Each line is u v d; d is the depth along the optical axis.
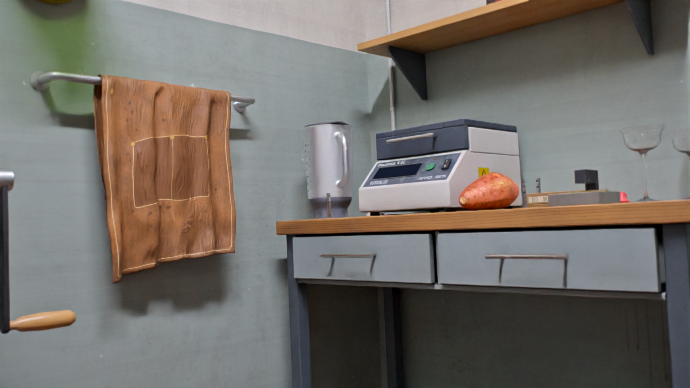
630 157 1.693
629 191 1.695
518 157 1.847
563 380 1.817
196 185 1.708
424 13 2.154
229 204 1.761
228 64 1.904
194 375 1.759
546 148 1.854
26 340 1.465
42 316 1.171
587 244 1.261
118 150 1.559
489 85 1.983
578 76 1.790
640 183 1.676
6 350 1.435
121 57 1.670
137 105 1.594
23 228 1.476
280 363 1.968
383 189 1.752
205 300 1.798
